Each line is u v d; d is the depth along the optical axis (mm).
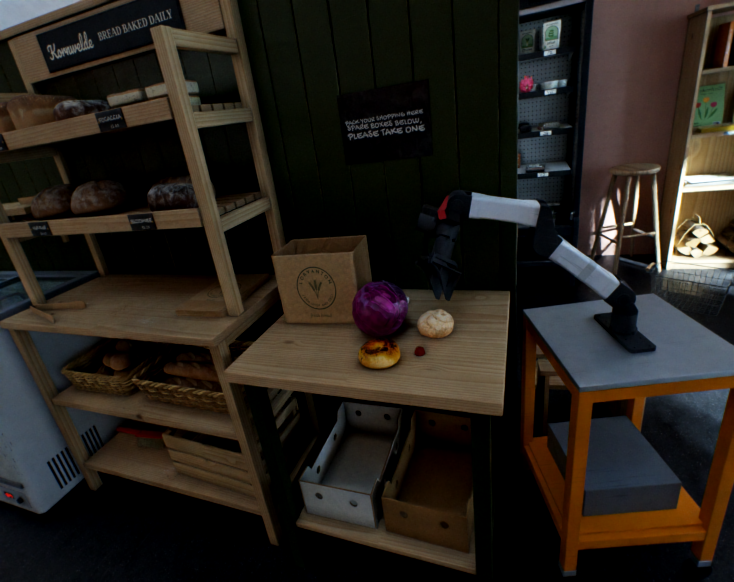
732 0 2649
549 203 3317
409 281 1423
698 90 2618
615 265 3056
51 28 1476
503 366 953
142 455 1826
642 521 1176
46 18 1512
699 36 2575
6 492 1772
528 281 3056
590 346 1101
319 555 1459
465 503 1316
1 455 1635
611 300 1076
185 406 1520
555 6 2403
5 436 1610
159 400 1565
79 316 1488
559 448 1345
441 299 1320
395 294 1109
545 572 1300
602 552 1329
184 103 1059
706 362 976
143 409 1541
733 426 1003
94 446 1949
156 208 1281
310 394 1749
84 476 1873
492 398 860
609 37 2933
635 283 2960
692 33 2682
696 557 1191
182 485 1632
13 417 1634
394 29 1133
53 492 1779
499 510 1515
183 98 1055
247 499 1525
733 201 3042
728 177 2801
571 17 2878
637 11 2827
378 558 1418
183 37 1059
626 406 1628
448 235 1108
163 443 1865
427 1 1079
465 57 1099
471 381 921
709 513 1118
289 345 1192
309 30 1213
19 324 1513
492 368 953
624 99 3041
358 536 1272
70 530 1714
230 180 1496
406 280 1425
